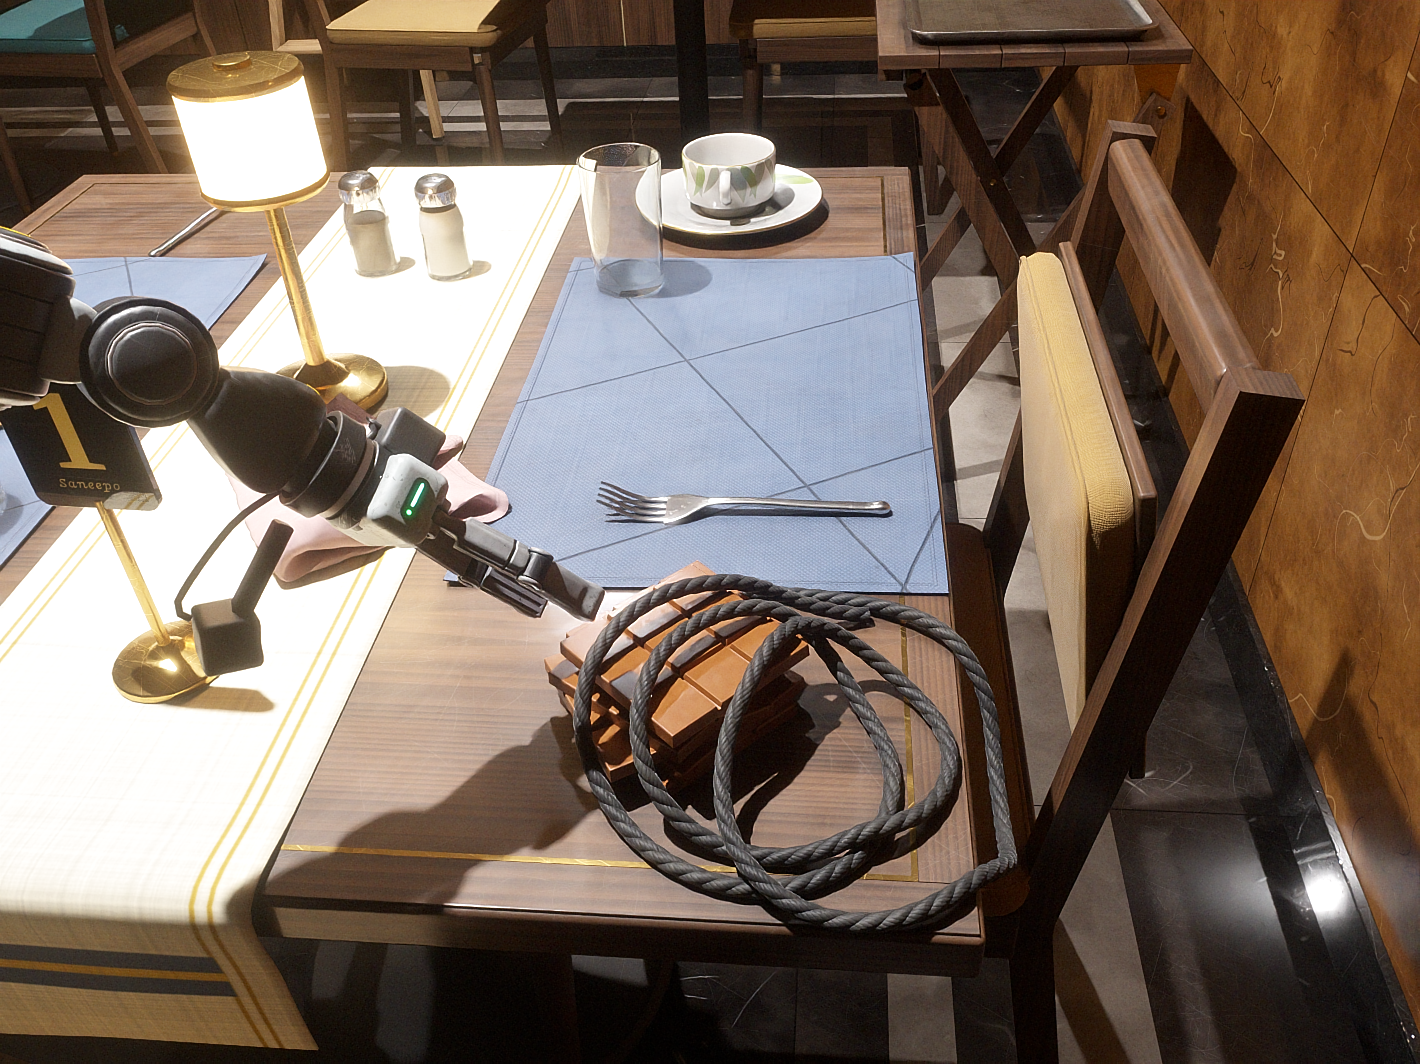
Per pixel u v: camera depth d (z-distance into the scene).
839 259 1.044
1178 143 2.031
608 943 0.540
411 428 0.516
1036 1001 0.967
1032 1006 0.971
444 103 3.814
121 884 0.551
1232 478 0.644
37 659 0.681
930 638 0.662
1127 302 2.334
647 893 0.539
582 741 0.573
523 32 2.964
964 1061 1.243
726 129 3.504
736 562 0.719
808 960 0.534
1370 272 1.285
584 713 0.575
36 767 0.615
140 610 0.711
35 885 0.554
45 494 0.603
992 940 0.904
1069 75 2.030
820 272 1.026
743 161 1.147
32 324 0.419
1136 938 1.347
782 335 0.941
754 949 0.532
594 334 0.956
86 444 0.579
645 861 0.553
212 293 1.048
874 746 0.602
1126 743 0.776
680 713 0.560
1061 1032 1.263
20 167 3.447
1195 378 0.688
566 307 0.994
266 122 0.743
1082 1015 1.277
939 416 1.925
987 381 2.315
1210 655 1.697
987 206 1.726
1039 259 0.944
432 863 0.557
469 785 0.594
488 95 2.841
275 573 0.716
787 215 1.094
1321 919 1.341
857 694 0.612
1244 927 1.352
